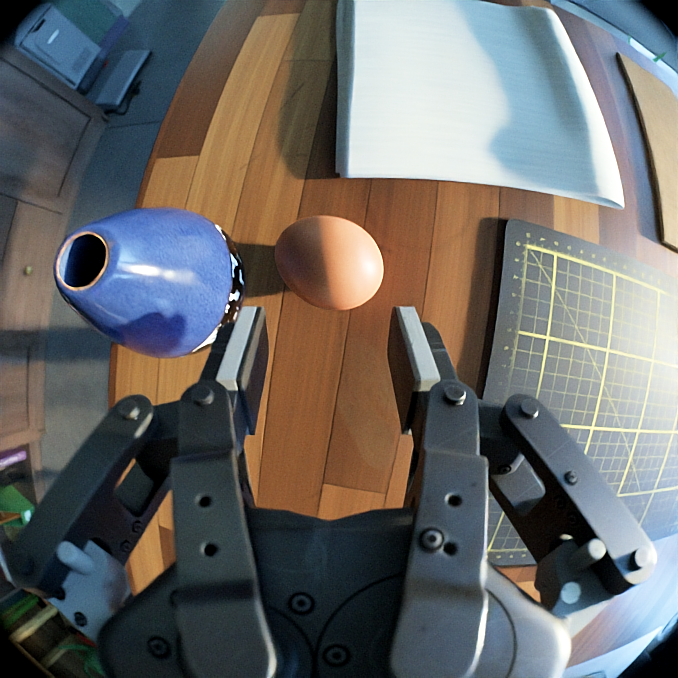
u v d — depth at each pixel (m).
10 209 0.682
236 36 0.191
